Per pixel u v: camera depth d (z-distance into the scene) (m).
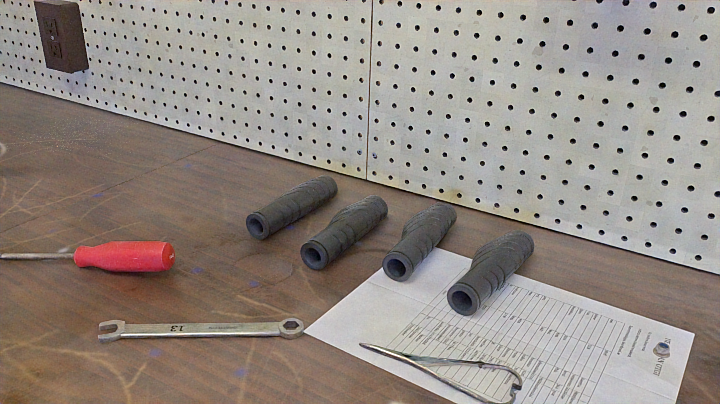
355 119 0.835
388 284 0.631
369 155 0.845
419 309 0.593
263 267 0.656
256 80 0.902
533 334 0.563
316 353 0.533
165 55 0.982
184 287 0.618
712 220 0.645
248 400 0.480
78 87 1.132
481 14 0.693
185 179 0.856
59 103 1.154
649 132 0.668
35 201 0.782
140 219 0.746
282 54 0.860
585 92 0.665
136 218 0.748
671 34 0.603
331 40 0.810
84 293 0.604
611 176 0.683
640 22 0.613
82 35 1.067
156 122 1.053
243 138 0.959
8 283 0.615
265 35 0.863
